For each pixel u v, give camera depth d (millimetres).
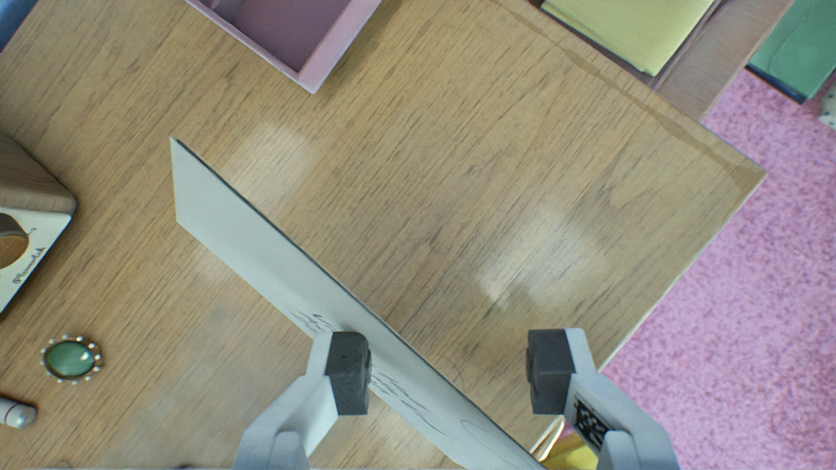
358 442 326
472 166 324
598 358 307
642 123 309
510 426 313
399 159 331
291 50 300
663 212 305
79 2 372
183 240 351
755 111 1101
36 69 375
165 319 351
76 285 362
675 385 1099
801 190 1080
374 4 291
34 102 374
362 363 143
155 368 350
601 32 639
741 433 1077
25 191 317
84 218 364
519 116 321
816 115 1084
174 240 352
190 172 127
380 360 164
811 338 1064
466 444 185
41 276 367
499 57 324
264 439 123
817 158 1079
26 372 365
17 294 369
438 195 326
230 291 344
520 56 322
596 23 641
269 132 345
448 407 153
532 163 318
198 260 349
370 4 288
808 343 1066
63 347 349
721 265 1097
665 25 630
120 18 367
